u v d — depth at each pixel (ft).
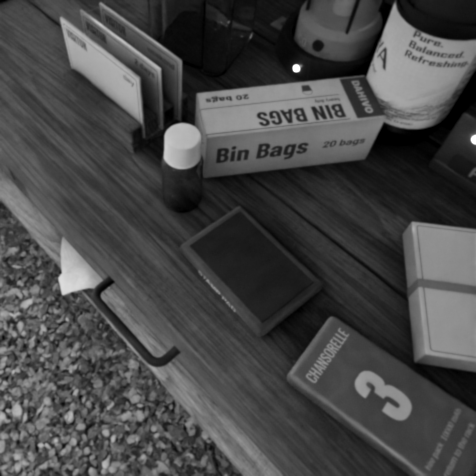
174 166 1.374
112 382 3.960
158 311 1.380
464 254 1.371
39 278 4.483
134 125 1.603
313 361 1.240
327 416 1.223
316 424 1.214
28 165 1.669
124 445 3.733
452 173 1.567
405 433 1.147
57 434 3.779
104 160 1.673
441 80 1.396
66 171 1.651
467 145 1.469
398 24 1.363
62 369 4.024
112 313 1.710
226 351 1.316
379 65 1.498
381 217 1.528
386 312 1.364
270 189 1.599
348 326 1.290
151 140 1.698
